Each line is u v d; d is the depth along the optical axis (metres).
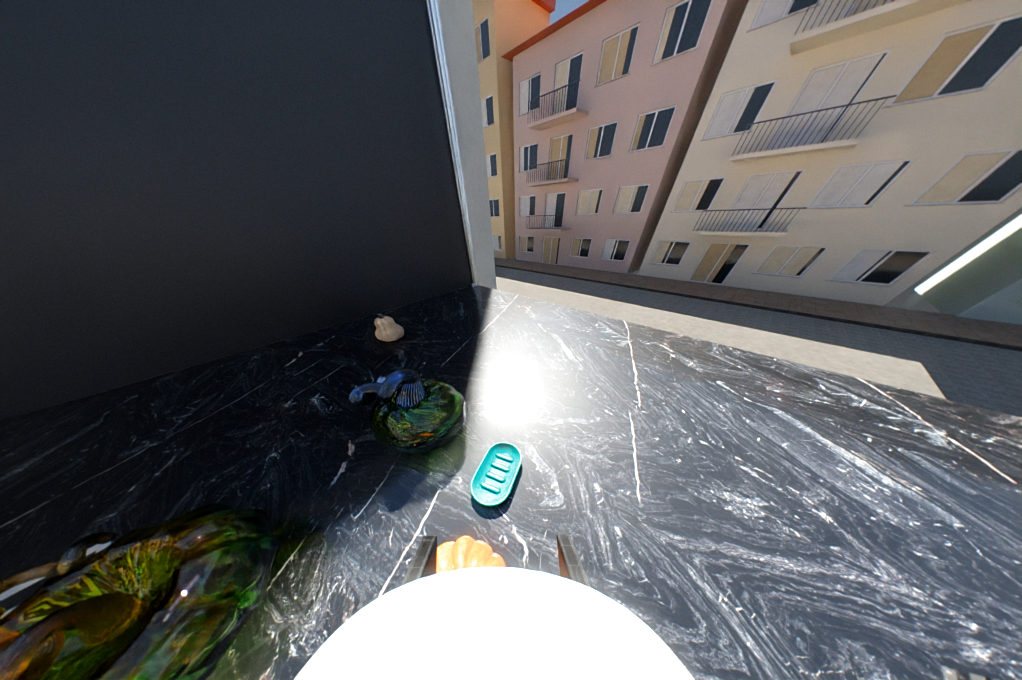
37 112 0.323
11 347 0.394
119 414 0.422
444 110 0.639
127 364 0.488
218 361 0.570
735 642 0.174
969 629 0.174
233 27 0.386
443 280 0.922
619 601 0.195
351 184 0.587
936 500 0.246
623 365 0.477
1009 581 0.194
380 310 0.807
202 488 0.296
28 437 0.385
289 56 0.435
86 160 0.360
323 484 0.293
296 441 0.352
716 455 0.301
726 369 0.450
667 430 0.337
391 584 0.210
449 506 0.264
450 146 0.695
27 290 0.380
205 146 0.423
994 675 0.157
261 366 0.540
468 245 0.911
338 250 0.638
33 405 0.437
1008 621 0.176
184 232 0.454
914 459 0.284
